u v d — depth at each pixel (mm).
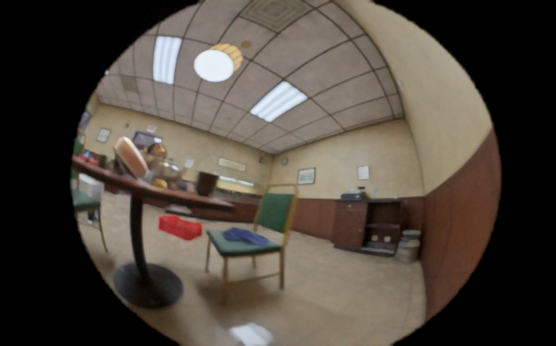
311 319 327
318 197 2901
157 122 2226
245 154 4176
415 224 1226
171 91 1469
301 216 3103
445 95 173
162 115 2209
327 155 3020
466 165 184
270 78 1530
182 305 224
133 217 309
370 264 1032
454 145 280
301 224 3024
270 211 971
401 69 513
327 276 887
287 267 1081
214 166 3463
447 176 442
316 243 2088
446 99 184
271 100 2081
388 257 1118
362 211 1625
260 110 2404
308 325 274
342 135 2805
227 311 322
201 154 3215
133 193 152
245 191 4050
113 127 1073
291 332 219
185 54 739
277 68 1320
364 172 2207
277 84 1657
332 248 1789
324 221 2583
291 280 819
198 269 680
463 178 222
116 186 116
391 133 1874
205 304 319
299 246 1866
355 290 586
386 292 436
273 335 190
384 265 921
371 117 2029
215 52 497
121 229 512
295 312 400
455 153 287
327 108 2104
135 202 334
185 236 1182
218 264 880
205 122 2832
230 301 425
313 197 3009
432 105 382
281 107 2269
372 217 1836
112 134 1100
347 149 2626
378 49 604
